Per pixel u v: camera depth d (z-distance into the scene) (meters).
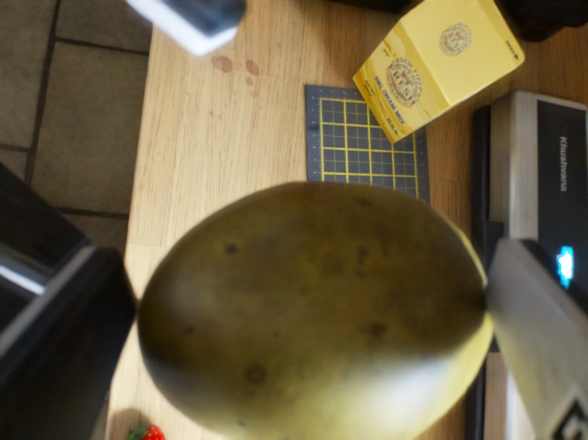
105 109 1.198
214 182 0.372
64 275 0.083
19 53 1.159
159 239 0.355
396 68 0.347
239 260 0.080
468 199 0.435
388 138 0.414
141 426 0.323
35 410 0.062
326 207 0.087
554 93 0.481
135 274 0.347
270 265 0.078
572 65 0.493
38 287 0.108
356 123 0.410
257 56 0.396
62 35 1.192
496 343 0.358
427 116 0.346
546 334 0.072
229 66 0.388
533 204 0.367
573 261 0.369
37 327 0.069
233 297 0.076
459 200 0.432
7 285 0.920
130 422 0.333
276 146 0.390
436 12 0.304
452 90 0.314
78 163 1.163
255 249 0.080
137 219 0.352
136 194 0.355
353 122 0.409
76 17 1.207
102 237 1.156
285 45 0.404
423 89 0.333
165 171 0.363
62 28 1.193
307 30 0.412
